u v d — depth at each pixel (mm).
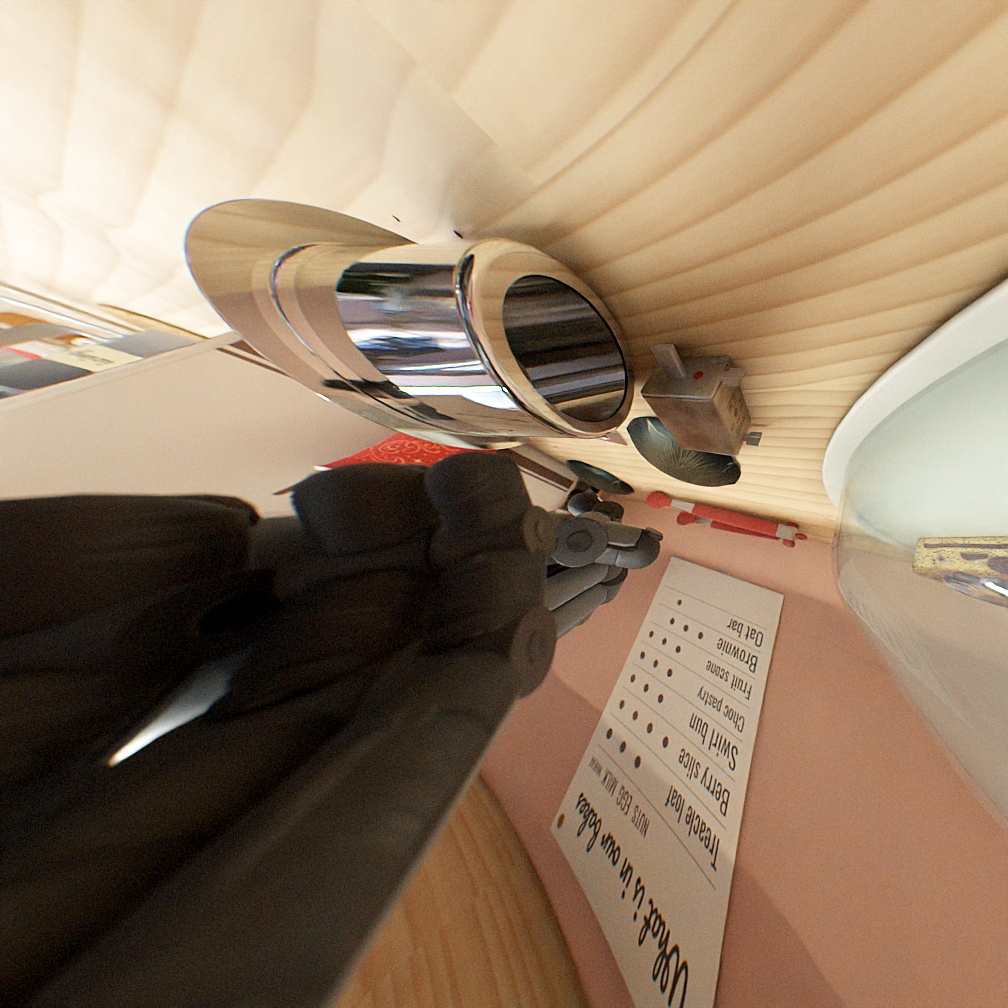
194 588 60
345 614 59
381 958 275
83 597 56
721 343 123
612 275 114
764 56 64
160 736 54
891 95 63
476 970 276
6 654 54
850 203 74
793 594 353
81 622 56
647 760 324
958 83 61
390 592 63
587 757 351
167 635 58
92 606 56
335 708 54
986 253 76
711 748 306
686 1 64
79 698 54
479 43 81
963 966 223
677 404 129
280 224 105
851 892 244
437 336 88
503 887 314
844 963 237
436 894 304
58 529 55
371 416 115
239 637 64
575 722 382
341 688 55
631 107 76
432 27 83
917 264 80
